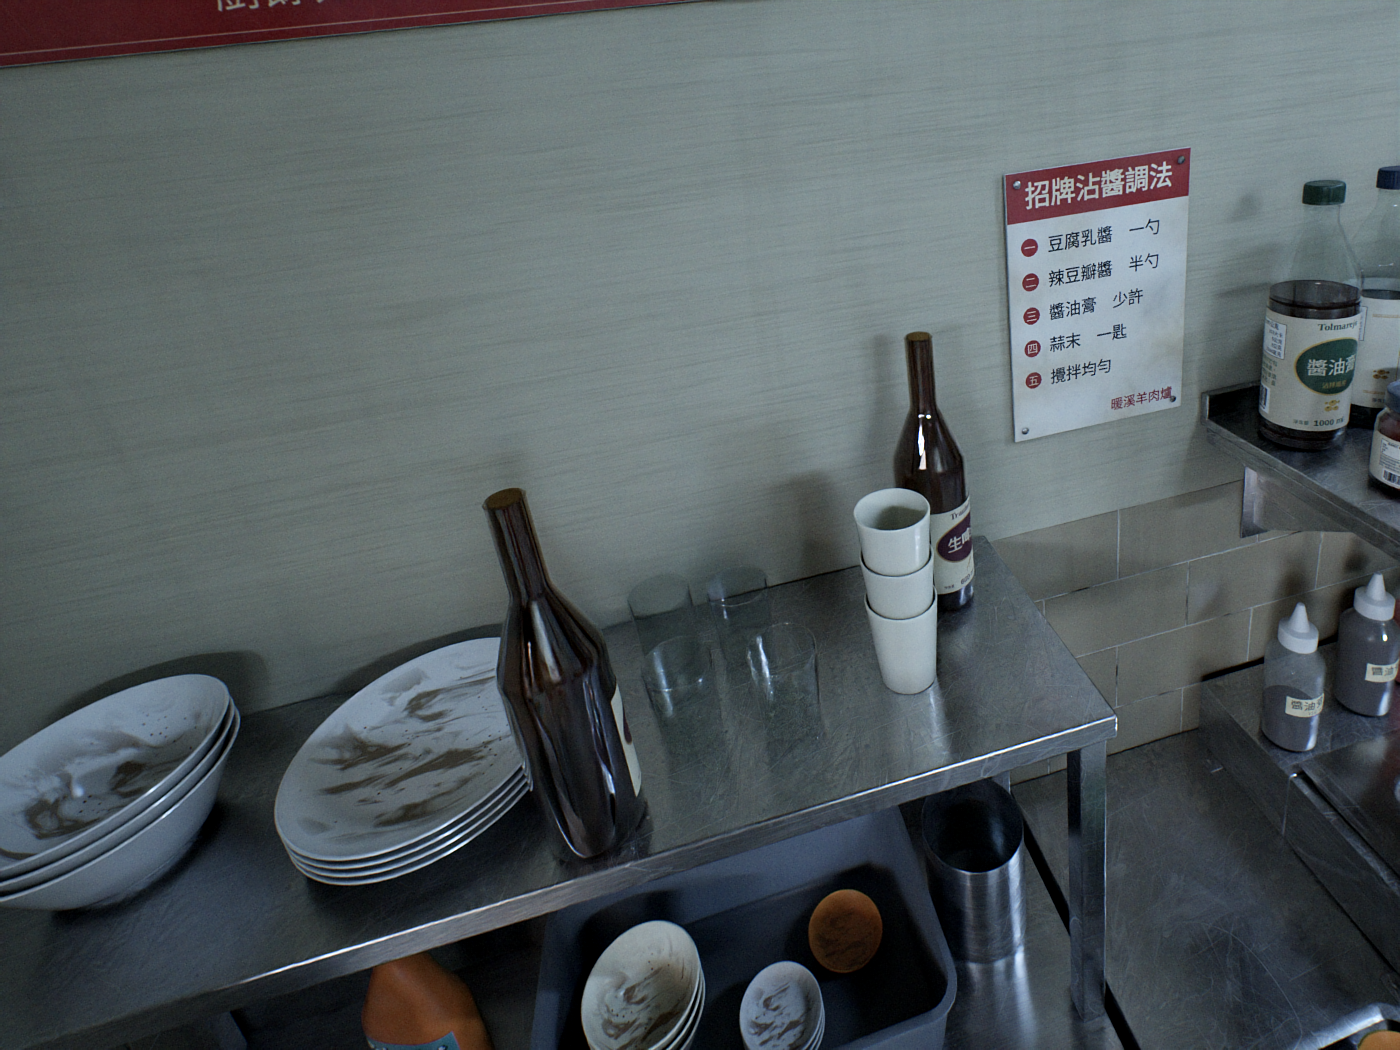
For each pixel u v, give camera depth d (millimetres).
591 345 679
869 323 735
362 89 580
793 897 863
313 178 590
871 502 629
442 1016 689
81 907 535
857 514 610
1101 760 619
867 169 690
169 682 624
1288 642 836
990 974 770
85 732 598
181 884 543
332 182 593
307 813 543
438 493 686
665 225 663
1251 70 751
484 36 588
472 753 589
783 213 684
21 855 535
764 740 605
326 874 507
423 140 600
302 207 594
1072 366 797
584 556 738
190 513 641
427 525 692
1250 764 901
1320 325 715
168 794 525
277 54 561
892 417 772
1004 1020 731
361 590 696
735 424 734
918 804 920
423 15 570
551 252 647
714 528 762
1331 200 697
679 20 617
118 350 593
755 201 675
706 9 619
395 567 697
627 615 768
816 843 863
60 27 522
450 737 607
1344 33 763
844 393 751
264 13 547
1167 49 724
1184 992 736
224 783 627
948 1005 666
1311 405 742
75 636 649
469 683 663
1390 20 771
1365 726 885
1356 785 810
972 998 752
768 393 732
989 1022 731
